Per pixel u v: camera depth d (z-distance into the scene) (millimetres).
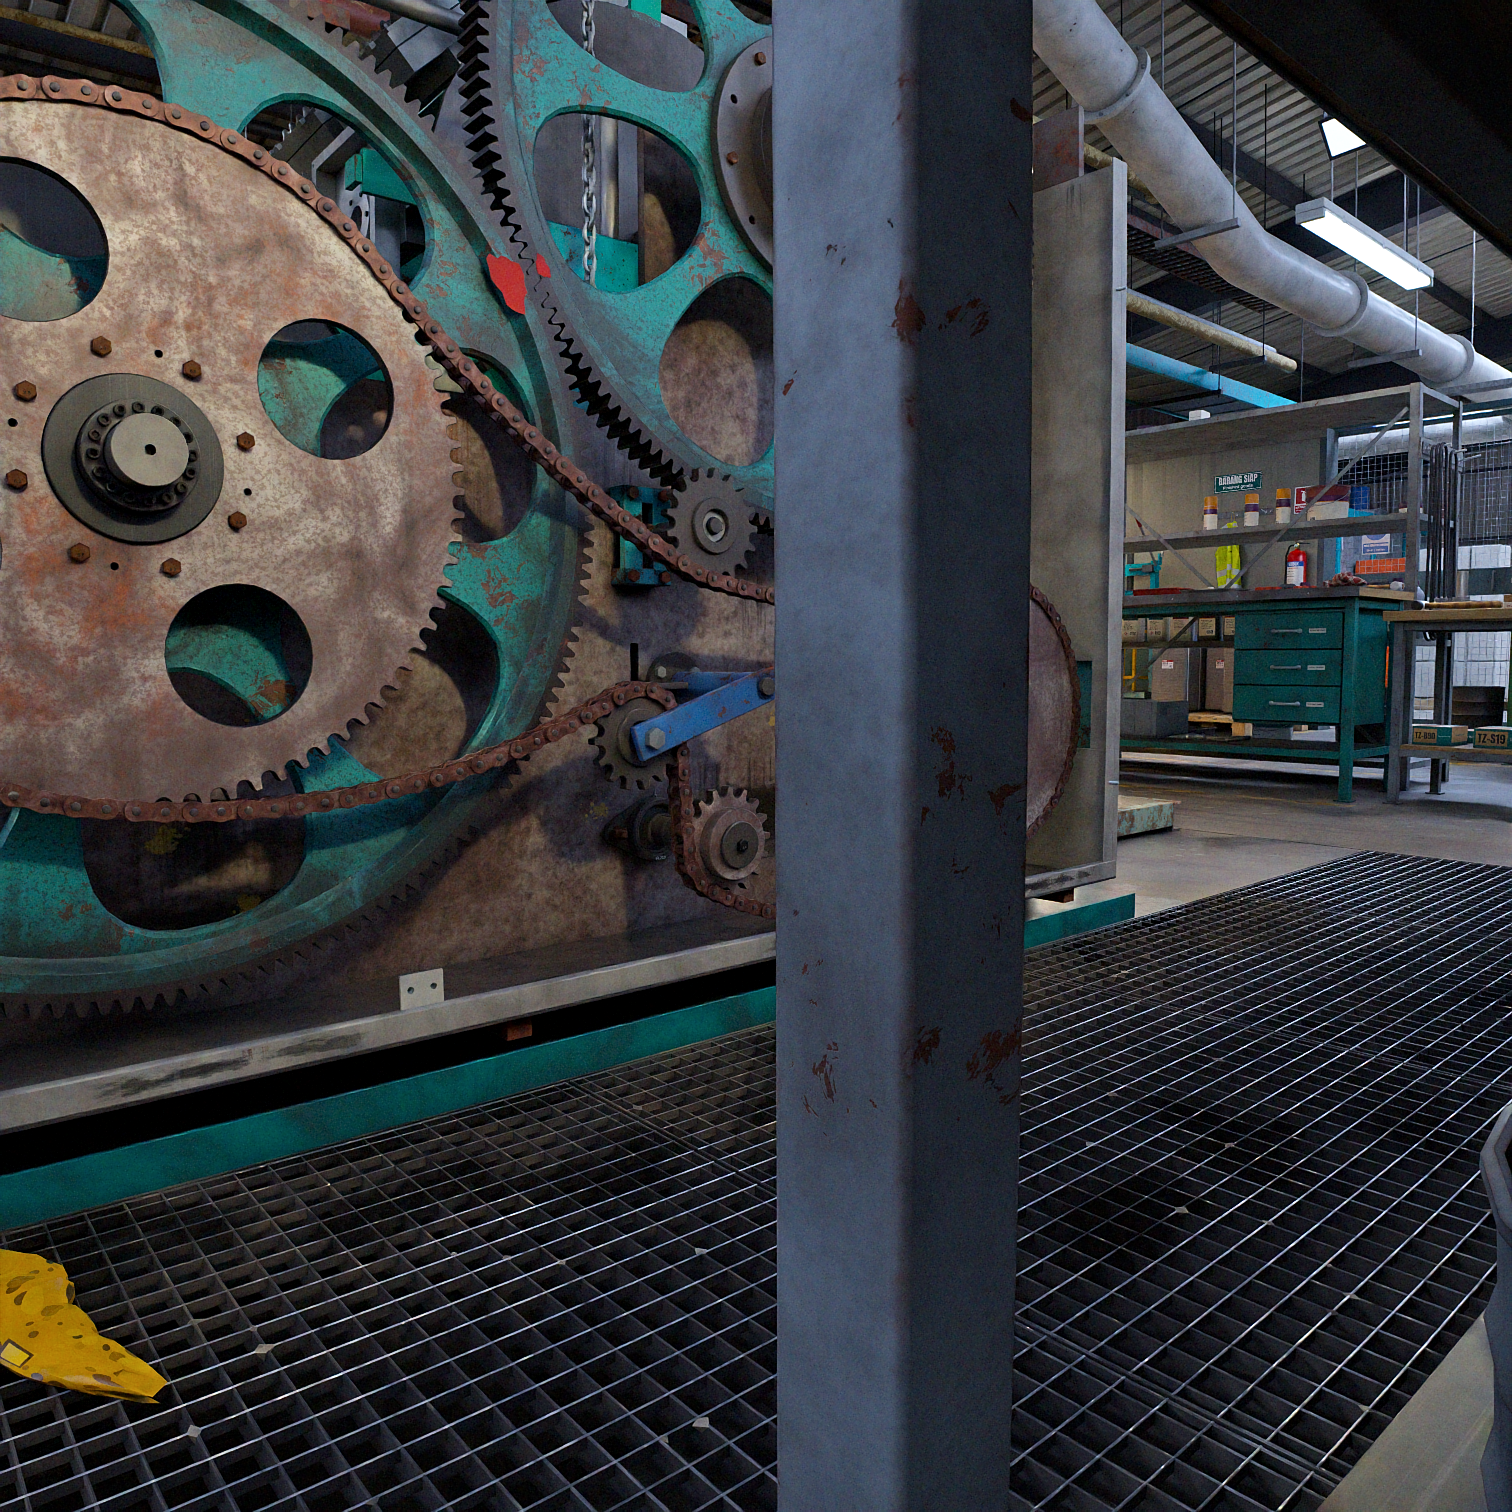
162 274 1271
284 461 1377
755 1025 1768
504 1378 903
